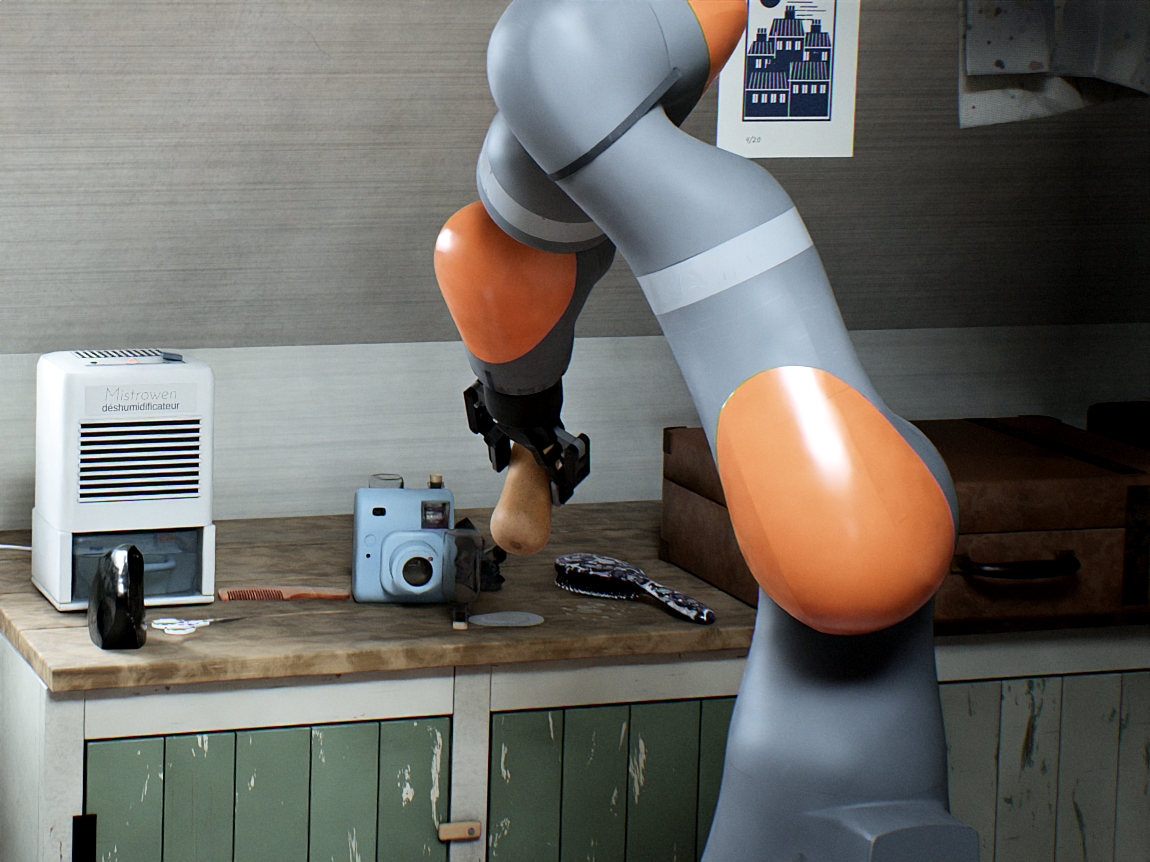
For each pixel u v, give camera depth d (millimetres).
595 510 3450
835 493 2067
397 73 3028
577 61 2127
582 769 2887
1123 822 3088
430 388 3422
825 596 2077
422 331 3395
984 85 2828
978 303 3596
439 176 3177
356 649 2780
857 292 3522
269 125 3049
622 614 2942
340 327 3355
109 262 3171
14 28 2854
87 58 2910
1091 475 2977
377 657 2785
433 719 2833
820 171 3316
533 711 2867
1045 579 2964
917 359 3616
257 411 3359
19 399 3271
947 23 3157
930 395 3628
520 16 2151
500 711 2864
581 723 2882
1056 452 3102
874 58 3177
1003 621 2993
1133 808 3090
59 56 2899
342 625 2872
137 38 2903
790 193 3337
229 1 2889
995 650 3018
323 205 3173
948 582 2932
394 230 3234
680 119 2273
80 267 3167
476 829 2847
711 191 2134
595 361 3483
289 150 3088
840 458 2074
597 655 2856
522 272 2462
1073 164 3409
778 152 2756
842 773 2127
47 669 2706
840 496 2066
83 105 2963
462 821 2853
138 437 2890
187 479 2911
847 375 2111
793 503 2077
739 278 2130
